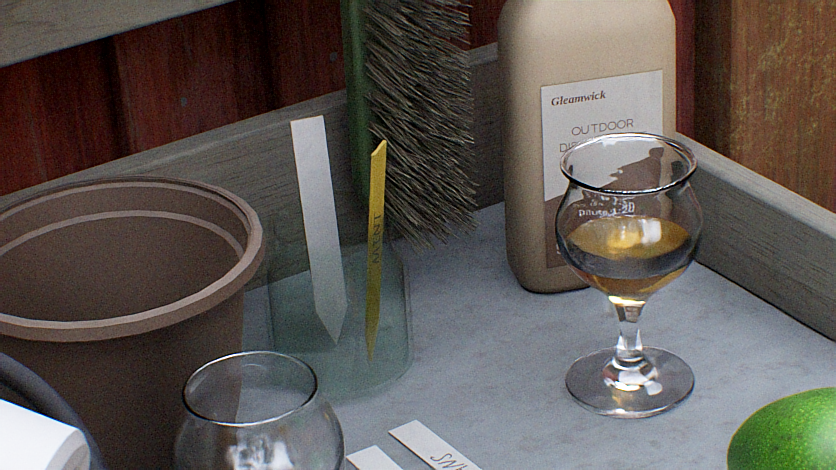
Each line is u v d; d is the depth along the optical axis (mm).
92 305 932
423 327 1019
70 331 800
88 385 825
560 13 972
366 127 1031
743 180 1013
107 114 1091
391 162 1025
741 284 1033
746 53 1301
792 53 1325
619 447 913
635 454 907
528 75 982
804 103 1350
